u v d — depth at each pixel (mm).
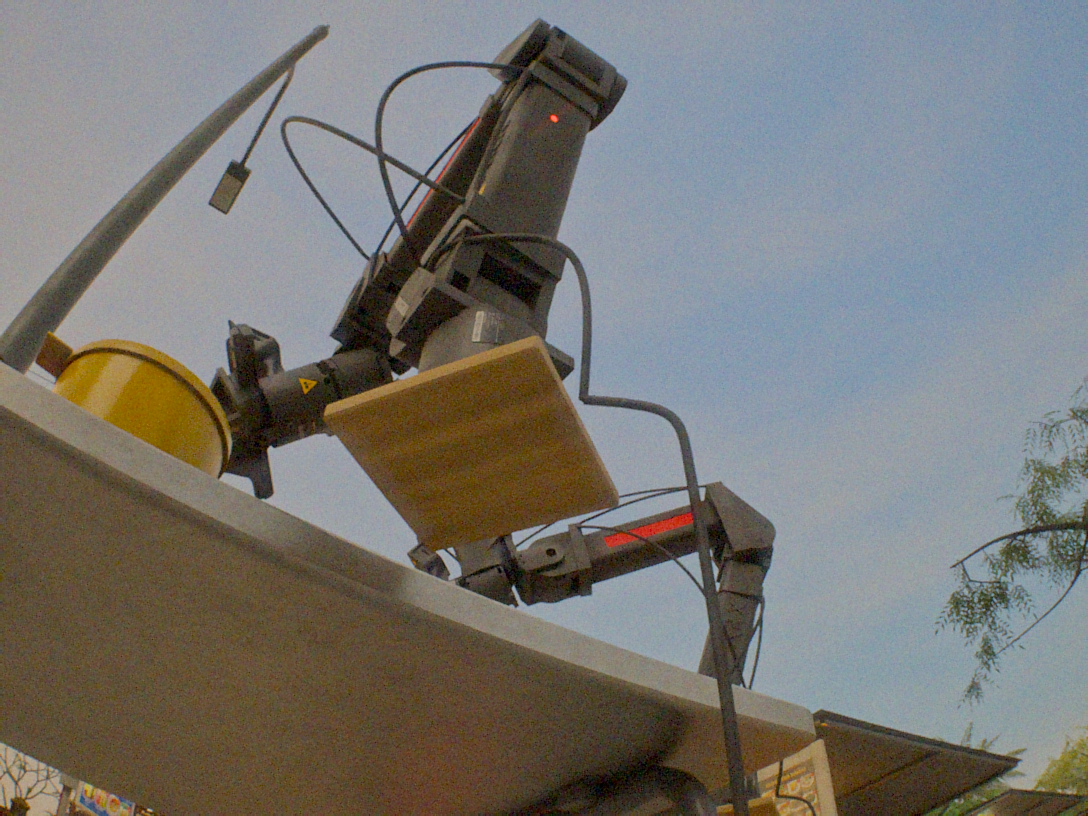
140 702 425
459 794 503
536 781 481
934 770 4183
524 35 526
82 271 2790
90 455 268
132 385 379
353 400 287
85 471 270
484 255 390
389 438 294
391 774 478
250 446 561
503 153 437
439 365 312
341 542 328
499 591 858
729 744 189
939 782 4368
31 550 311
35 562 319
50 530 299
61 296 2637
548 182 444
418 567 933
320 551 318
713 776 484
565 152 465
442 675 371
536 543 900
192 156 3799
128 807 2173
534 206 429
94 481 274
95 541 303
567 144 470
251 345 521
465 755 447
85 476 272
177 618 344
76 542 304
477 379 275
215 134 4080
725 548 901
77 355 392
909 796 4473
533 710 399
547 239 360
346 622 337
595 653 381
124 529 295
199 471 303
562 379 369
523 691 382
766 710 433
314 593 322
